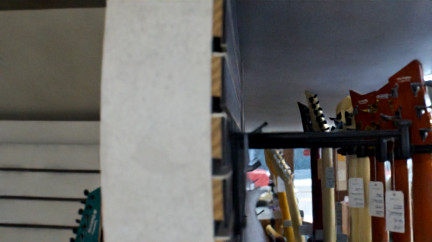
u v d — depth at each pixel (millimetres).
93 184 992
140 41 496
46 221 950
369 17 933
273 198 7465
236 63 911
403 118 746
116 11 493
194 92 504
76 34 827
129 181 474
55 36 819
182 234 480
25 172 951
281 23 958
